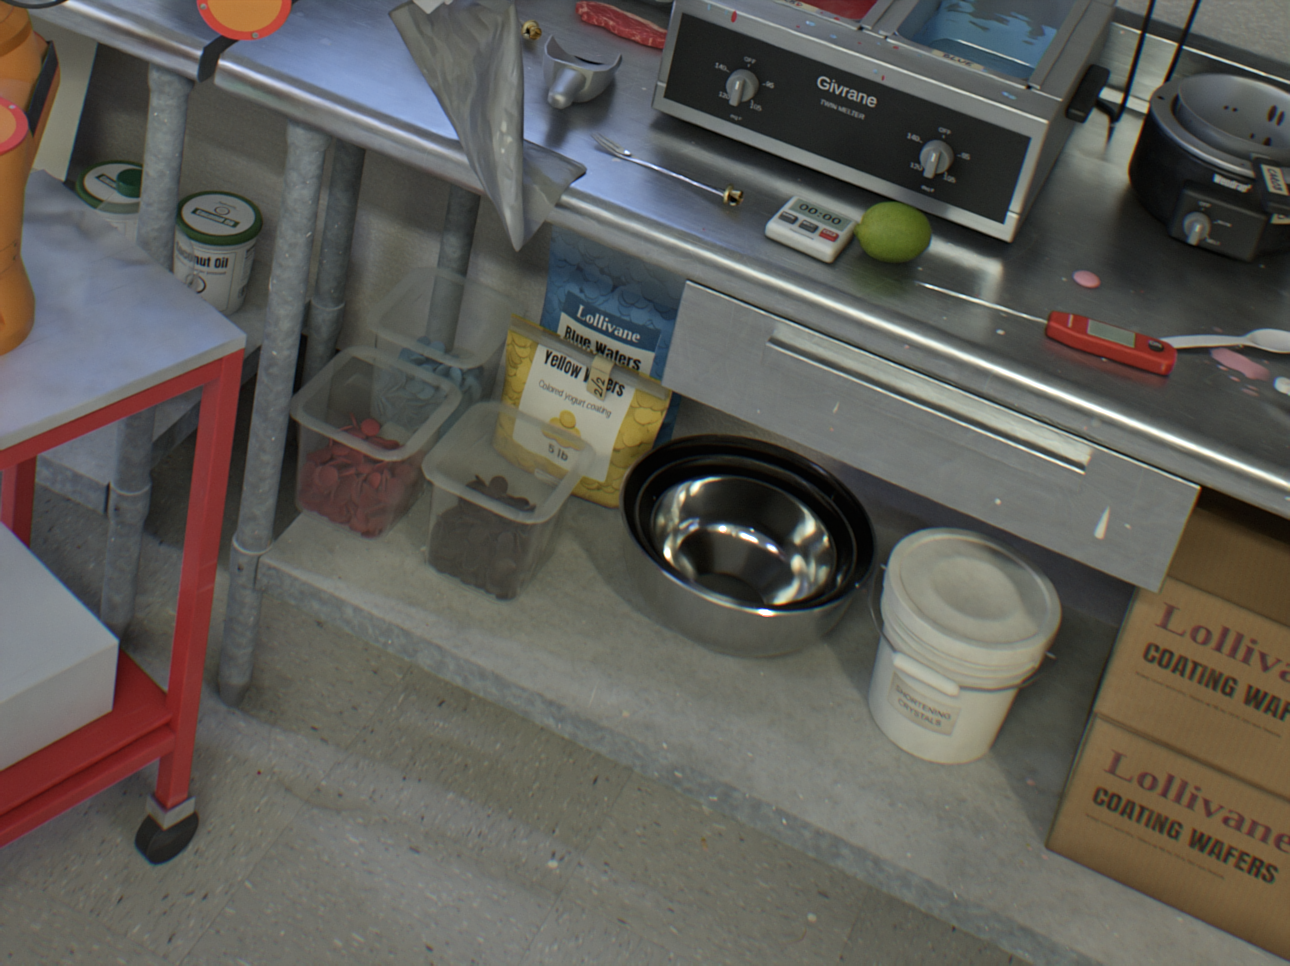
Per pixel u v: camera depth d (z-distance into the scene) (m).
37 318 1.990
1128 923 2.161
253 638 2.491
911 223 1.949
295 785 2.453
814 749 2.300
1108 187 2.177
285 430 2.360
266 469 2.369
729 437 2.542
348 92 2.089
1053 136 2.049
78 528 2.766
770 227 1.972
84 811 2.371
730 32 2.066
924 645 2.239
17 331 1.940
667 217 1.983
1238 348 1.948
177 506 2.835
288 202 2.212
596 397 2.545
